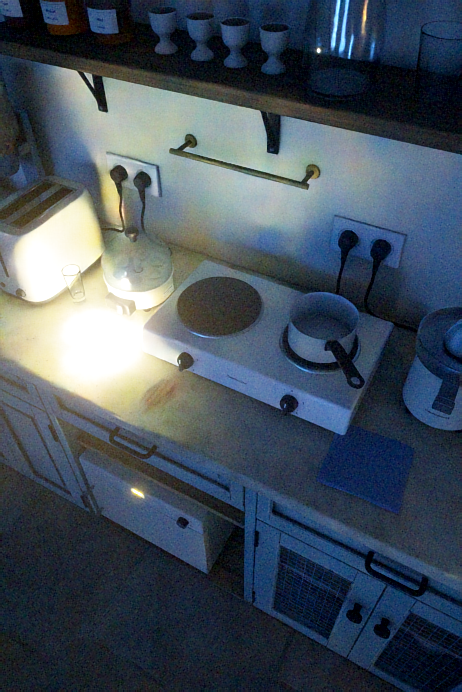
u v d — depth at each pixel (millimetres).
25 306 1272
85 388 1100
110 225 1493
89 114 1282
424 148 951
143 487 1421
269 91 822
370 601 1140
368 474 950
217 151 1171
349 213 1112
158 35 924
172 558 1654
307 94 812
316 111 794
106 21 928
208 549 1504
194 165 1228
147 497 1420
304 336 987
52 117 1348
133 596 1685
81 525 1847
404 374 1112
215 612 1650
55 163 1456
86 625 1631
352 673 1533
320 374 1018
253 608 1656
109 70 926
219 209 1278
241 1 939
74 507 1893
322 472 953
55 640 1604
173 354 1108
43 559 1769
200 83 857
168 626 1625
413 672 1436
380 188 1042
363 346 1065
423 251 1086
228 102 855
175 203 1335
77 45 973
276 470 965
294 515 1057
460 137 720
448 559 852
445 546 866
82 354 1164
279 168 1123
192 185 1270
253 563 1339
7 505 1901
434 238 1055
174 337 1090
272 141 1071
